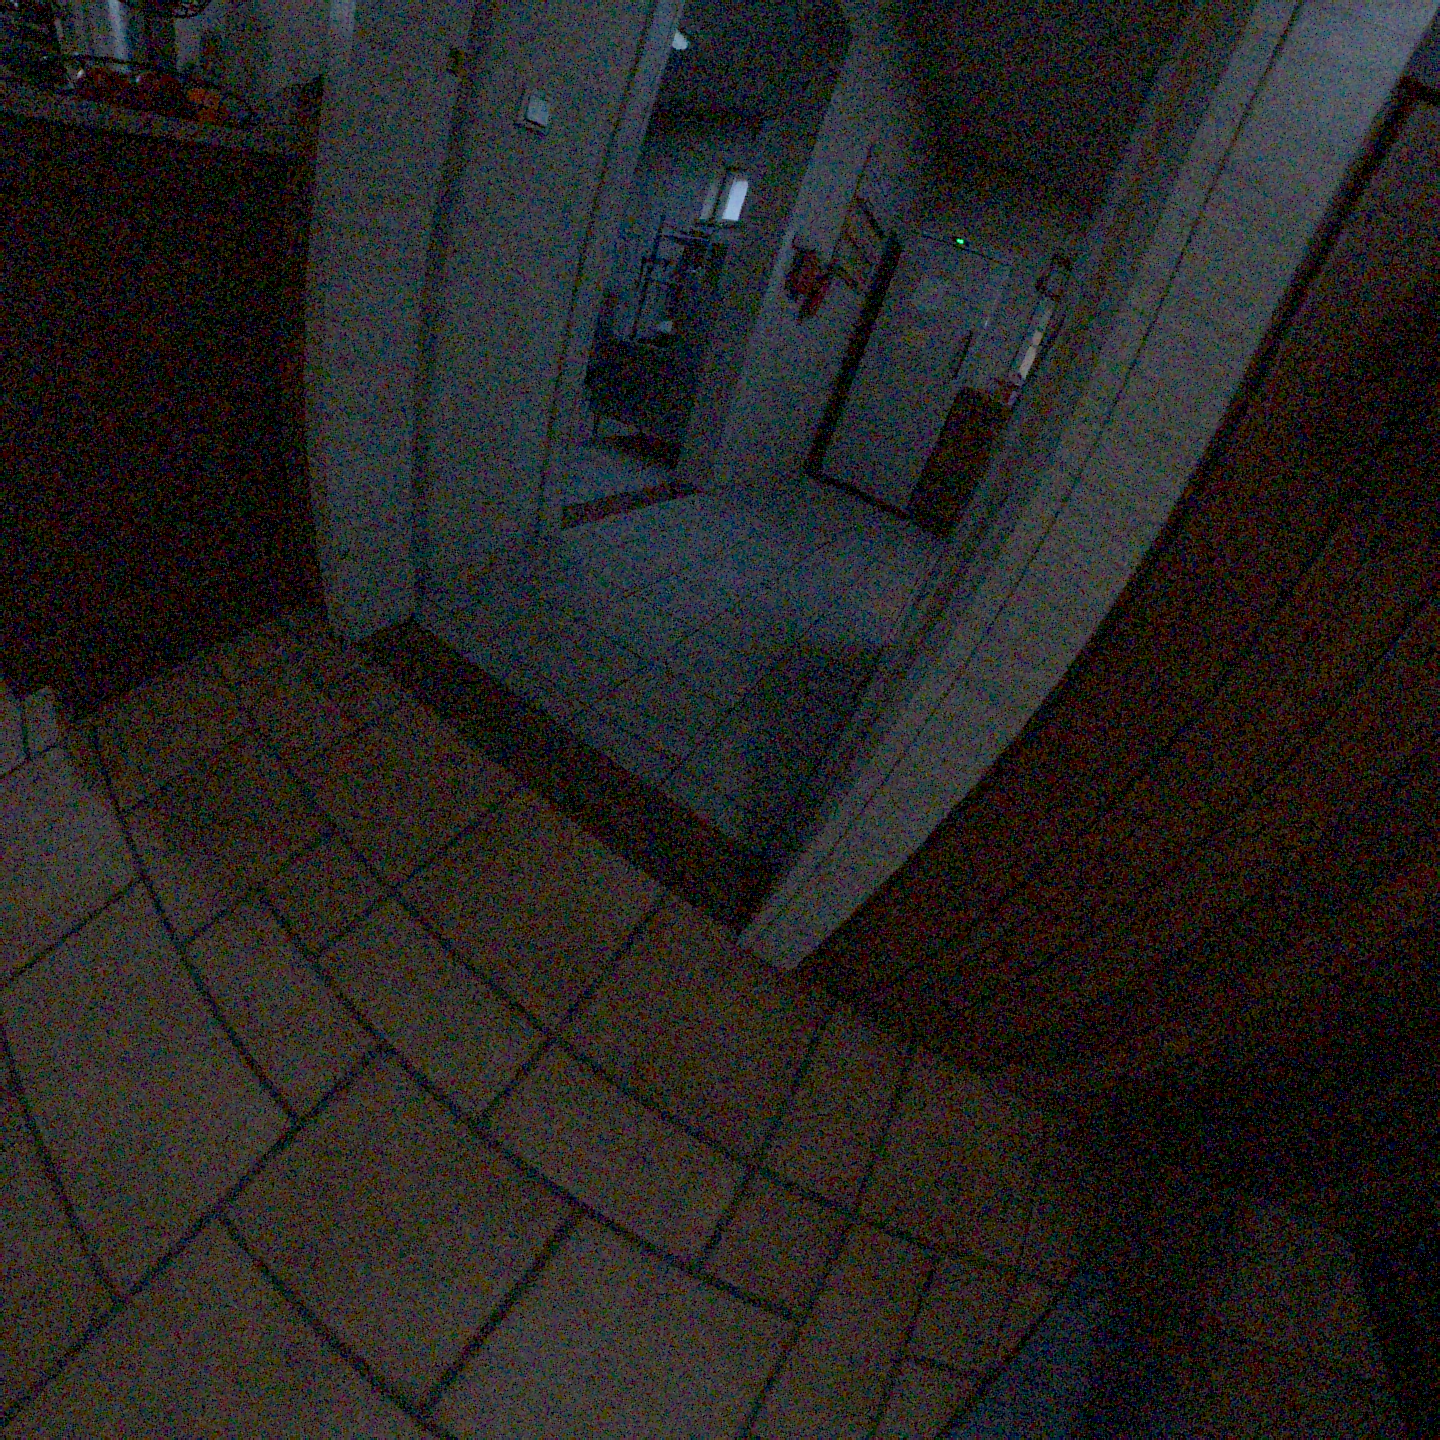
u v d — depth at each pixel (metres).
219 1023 0.367
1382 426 0.115
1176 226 0.130
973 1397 0.237
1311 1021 0.268
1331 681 0.191
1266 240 0.106
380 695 0.799
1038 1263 0.361
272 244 0.427
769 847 0.802
